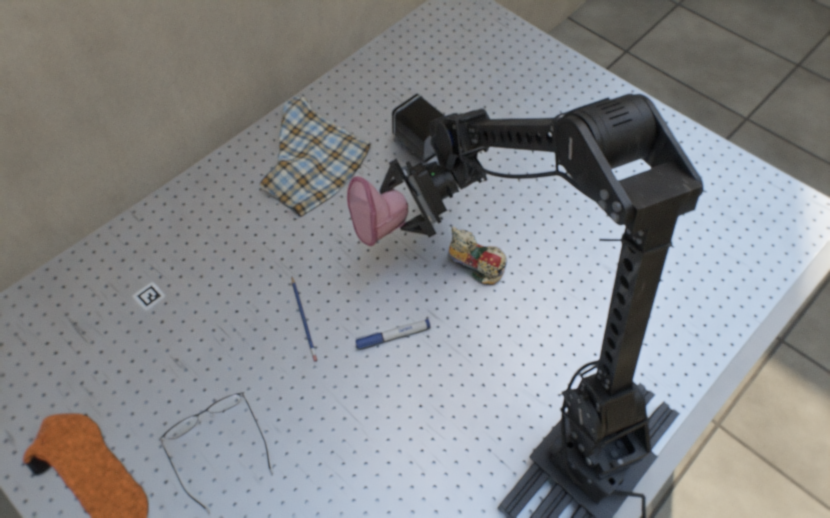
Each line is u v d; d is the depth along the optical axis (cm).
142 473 101.2
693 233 124.0
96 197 140.9
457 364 110.3
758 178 130.5
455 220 125.0
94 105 126.7
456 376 109.3
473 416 106.3
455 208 126.4
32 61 113.0
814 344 199.8
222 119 154.2
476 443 103.8
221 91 148.6
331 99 140.2
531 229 124.2
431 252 121.4
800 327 202.5
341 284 117.8
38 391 107.5
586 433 87.0
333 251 121.2
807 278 119.8
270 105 163.8
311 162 128.5
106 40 120.4
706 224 125.1
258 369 109.5
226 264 119.6
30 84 115.2
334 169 130.3
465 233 114.1
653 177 62.0
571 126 63.7
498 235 123.4
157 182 151.3
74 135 127.6
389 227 108.9
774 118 243.9
